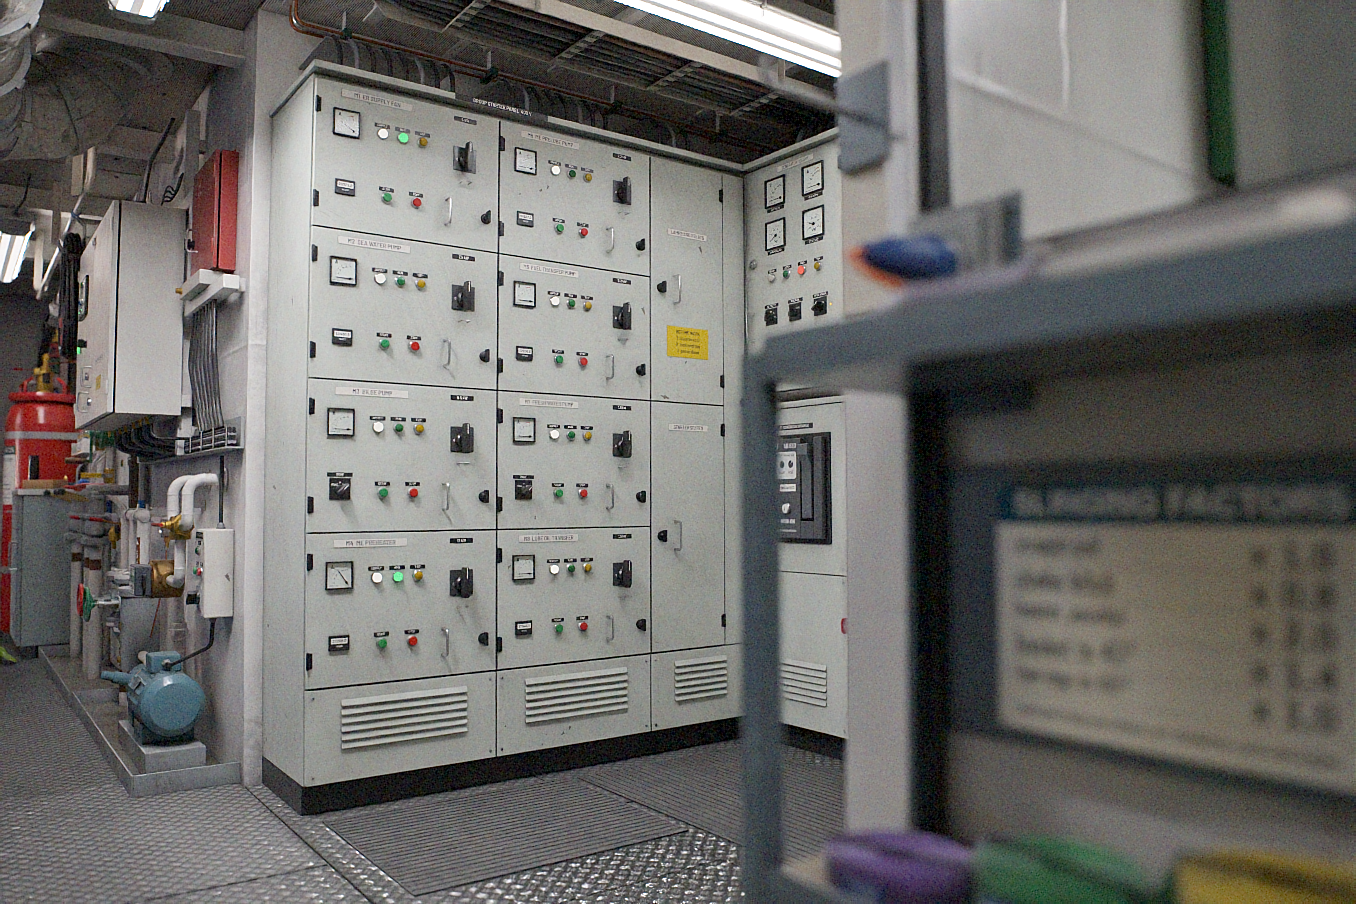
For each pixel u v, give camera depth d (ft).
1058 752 2.717
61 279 13.798
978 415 2.965
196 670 11.094
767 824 2.678
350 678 8.621
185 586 11.658
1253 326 1.874
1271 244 1.679
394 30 10.217
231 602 9.746
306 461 8.547
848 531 3.410
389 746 8.806
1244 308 1.714
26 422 18.807
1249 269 1.708
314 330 8.559
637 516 10.466
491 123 9.637
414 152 9.159
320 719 8.460
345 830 8.043
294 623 8.677
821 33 9.145
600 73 9.968
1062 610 2.715
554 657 9.818
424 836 7.926
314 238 8.586
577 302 10.136
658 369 10.701
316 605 8.476
